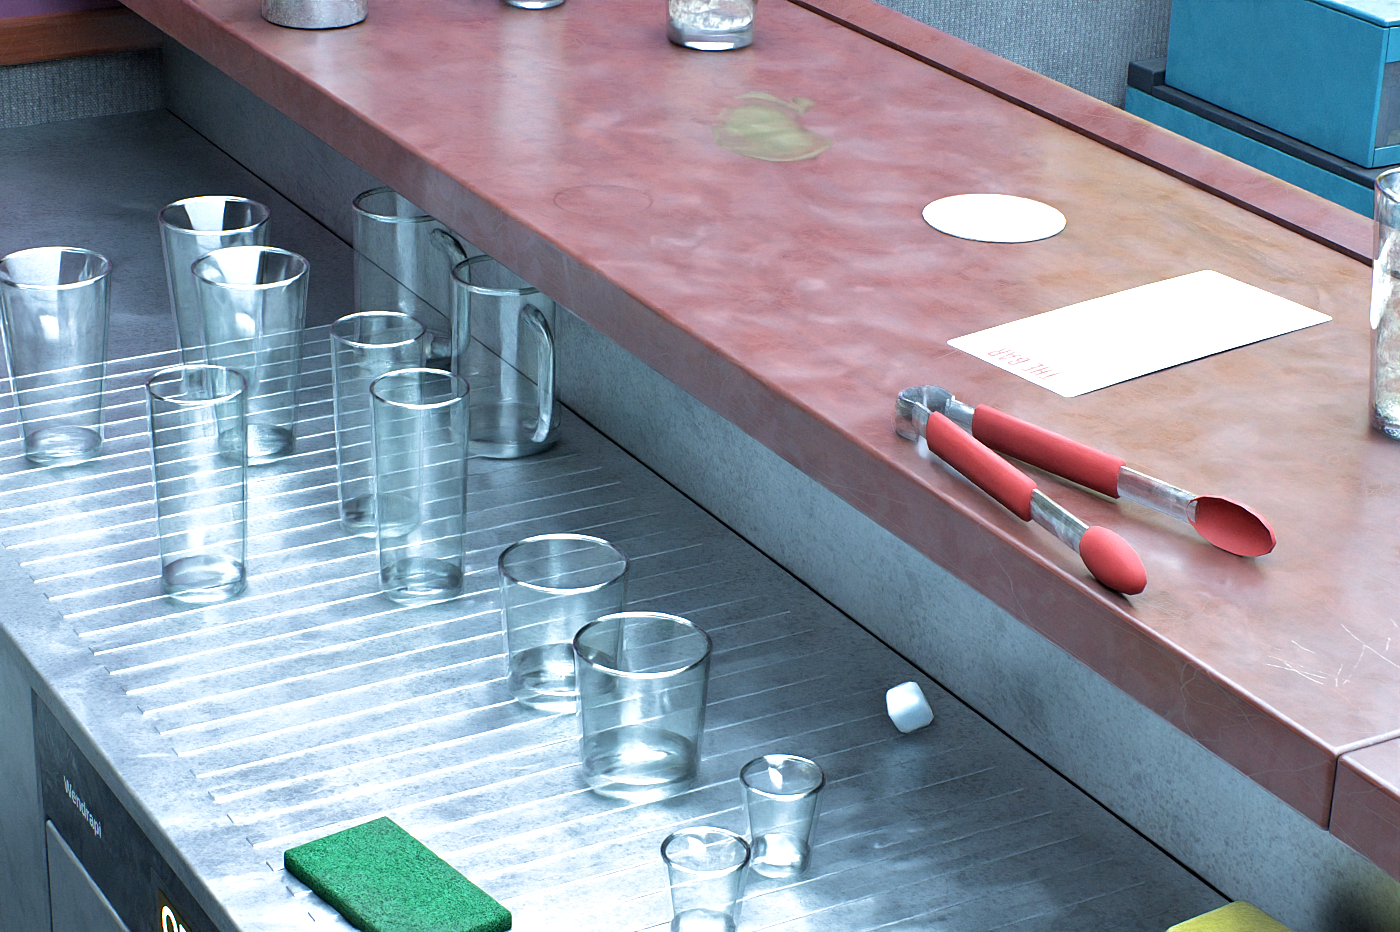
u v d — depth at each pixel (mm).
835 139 2243
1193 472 1688
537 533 2124
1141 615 1518
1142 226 2080
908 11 3470
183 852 1715
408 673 1923
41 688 1910
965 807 1790
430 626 1988
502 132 2233
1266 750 1436
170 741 1834
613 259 1983
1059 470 1667
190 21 2548
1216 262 2015
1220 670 1465
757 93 2345
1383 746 1399
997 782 1819
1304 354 1863
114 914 1878
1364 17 3283
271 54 2406
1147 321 1902
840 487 1741
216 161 2881
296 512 2147
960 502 1640
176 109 3008
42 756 1956
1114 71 3662
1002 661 1866
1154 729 1738
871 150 2220
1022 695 1853
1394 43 3274
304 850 1698
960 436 1658
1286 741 1422
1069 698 1809
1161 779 1741
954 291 1947
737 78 2384
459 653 1953
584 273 1982
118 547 2084
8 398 2324
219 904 1668
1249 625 1511
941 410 1729
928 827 1767
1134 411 1768
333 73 2361
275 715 1868
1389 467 1703
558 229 2035
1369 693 1447
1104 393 1793
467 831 1746
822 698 1909
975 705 1903
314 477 2204
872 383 1796
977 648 1889
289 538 2106
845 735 1868
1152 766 1747
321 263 2627
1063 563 1572
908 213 2089
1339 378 1827
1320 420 1764
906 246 2025
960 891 1701
